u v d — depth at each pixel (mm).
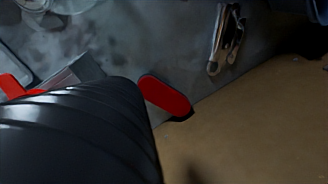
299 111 308
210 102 459
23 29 329
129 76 414
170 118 501
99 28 353
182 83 451
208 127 395
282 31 435
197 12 374
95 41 363
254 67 473
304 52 414
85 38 357
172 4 357
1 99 362
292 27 435
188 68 434
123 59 392
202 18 382
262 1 390
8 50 324
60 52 360
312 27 446
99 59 382
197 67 437
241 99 407
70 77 265
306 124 285
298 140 273
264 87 397
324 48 390
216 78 464
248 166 283
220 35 373
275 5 374
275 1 366
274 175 254
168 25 376
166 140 438
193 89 466
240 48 435
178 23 378
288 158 261
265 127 320
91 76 319
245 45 434
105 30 357
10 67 352
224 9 349
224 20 359
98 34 358
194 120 439
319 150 248
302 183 230
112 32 361
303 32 448
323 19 295
